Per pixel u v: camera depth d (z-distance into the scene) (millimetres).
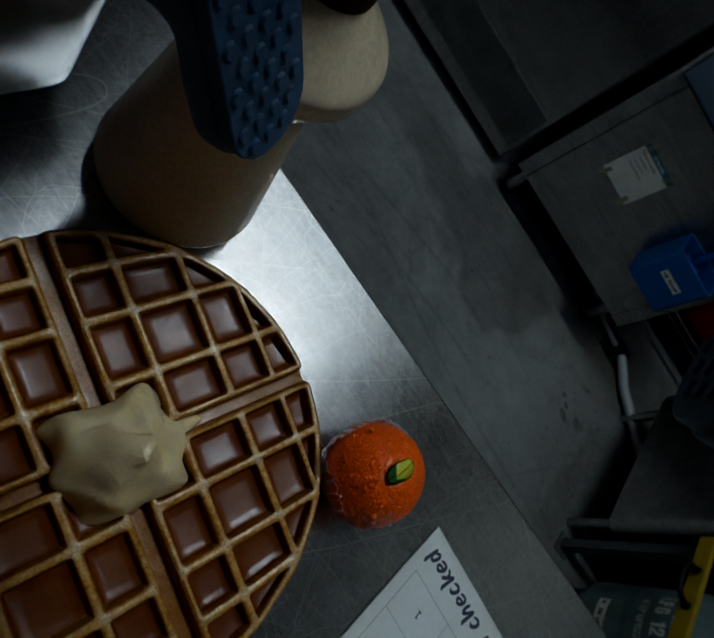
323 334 298
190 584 221
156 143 208
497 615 320
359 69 172
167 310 241
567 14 1474
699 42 1529
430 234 1609
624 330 2065
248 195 231
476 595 312
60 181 241
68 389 212
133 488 200
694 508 1373
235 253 280
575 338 1884
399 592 286
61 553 195
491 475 342
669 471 1527
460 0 1616
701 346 92
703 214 1484
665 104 1399
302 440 262
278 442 251
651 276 1549
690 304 1637
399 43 1729
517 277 1786
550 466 1665
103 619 198
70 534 198
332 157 1470
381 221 1514
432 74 1784
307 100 166
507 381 1647
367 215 1491
